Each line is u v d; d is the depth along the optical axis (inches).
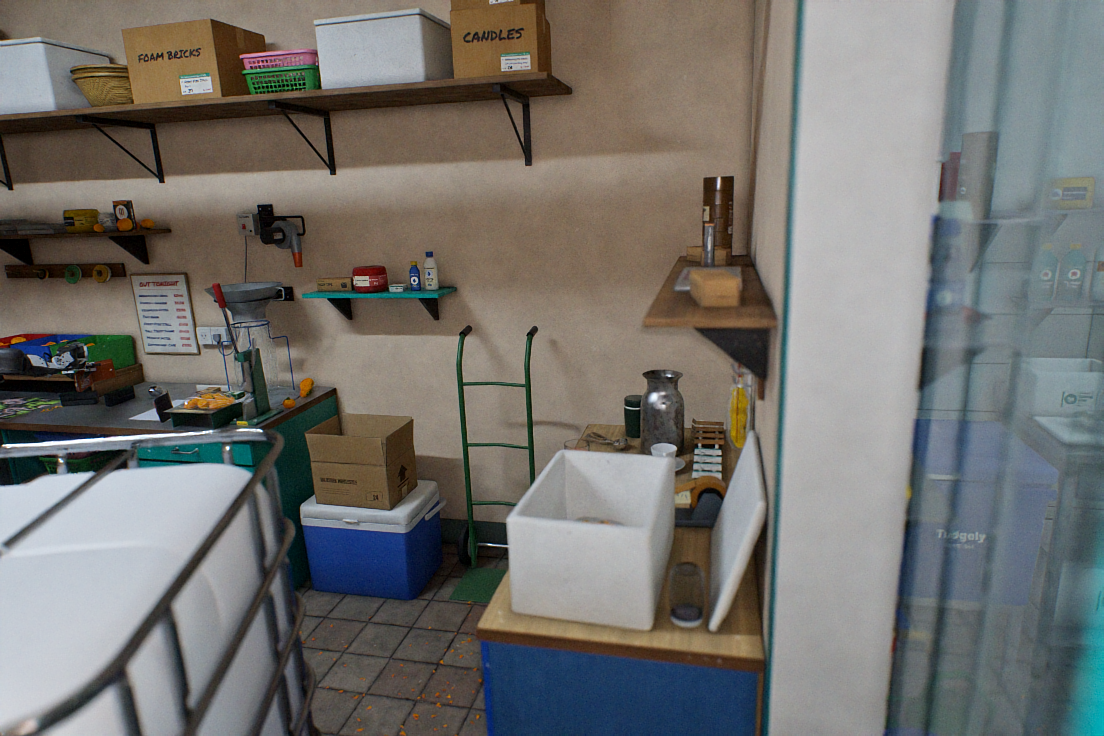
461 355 119.67
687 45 107.26
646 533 59.64
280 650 61.36
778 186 55.58
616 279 118.91
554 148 115.72
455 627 112.65
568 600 63.29
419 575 122.20
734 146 109.39
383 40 102.44
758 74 90.01
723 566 63.77
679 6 106.15
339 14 118.15
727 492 75.68
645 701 61.32
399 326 130.38
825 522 47.90
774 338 56.14
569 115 113.84
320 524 120.39
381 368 133.48
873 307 43.69
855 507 47.16
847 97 41.08
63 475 61.18
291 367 133.71
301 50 107.31
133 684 35.51
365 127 122.13
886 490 46.40
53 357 112.18
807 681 51.24
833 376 45.31
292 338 136.24
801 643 50.58
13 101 118.74
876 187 41.94
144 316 142.14
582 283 120.42
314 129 124.35
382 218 125.70
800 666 51.06
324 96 105.23
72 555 46.54
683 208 113.49
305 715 65.03
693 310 57.96
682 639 60.69
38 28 131.66
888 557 47.52
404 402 134.22
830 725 51.72
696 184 112.10
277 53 108.30
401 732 90.77
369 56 103.59
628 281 118.54
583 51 110.88
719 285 58.40
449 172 120.77
